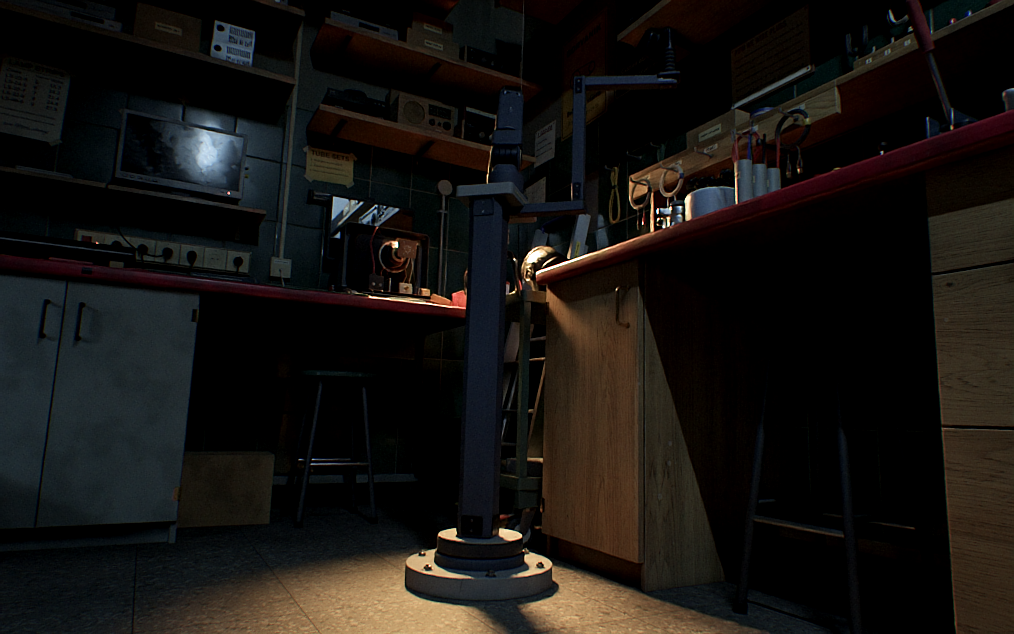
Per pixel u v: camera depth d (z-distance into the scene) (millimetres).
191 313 2031
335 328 2880
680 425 1663
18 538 1800
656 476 1606
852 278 1725
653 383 1635
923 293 1562
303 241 2887
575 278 1902
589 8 3047
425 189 3208
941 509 1511
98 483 1862
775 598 1528
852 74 1539
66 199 2470
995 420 933
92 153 2528
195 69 2595
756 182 1431
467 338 1654
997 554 914
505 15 3565
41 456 1805
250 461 2335
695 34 2275
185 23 2516
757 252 1614
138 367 1944
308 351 2811
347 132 2952
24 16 2271
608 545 1653
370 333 2955
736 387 1777
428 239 2886
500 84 3237
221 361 2668
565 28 3222
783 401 1864
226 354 2680
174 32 2493
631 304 1667
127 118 2492
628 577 1651
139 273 1945
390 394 3001
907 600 1545
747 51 2157
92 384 1883
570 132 3080
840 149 1830
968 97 1547
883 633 1292
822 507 1531
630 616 1356
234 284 2073
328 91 2785
